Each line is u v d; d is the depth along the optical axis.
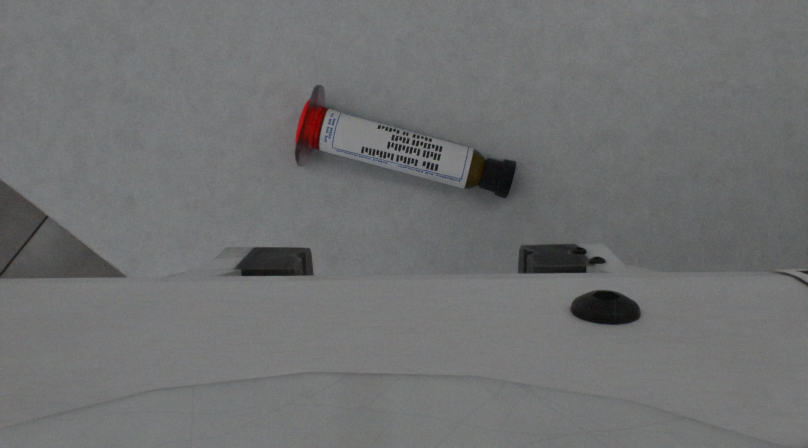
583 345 0.057
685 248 0.319
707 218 0.321
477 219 0.322
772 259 0.318
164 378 0.052
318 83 0.332
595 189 0.323
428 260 0.320
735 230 0.320
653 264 0.318
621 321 0.061
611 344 0.057
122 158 0.329
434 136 0.328
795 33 0.331
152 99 0.332
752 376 0.051
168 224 0.324
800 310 0.063
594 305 0.062
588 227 0.321
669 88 0.329
